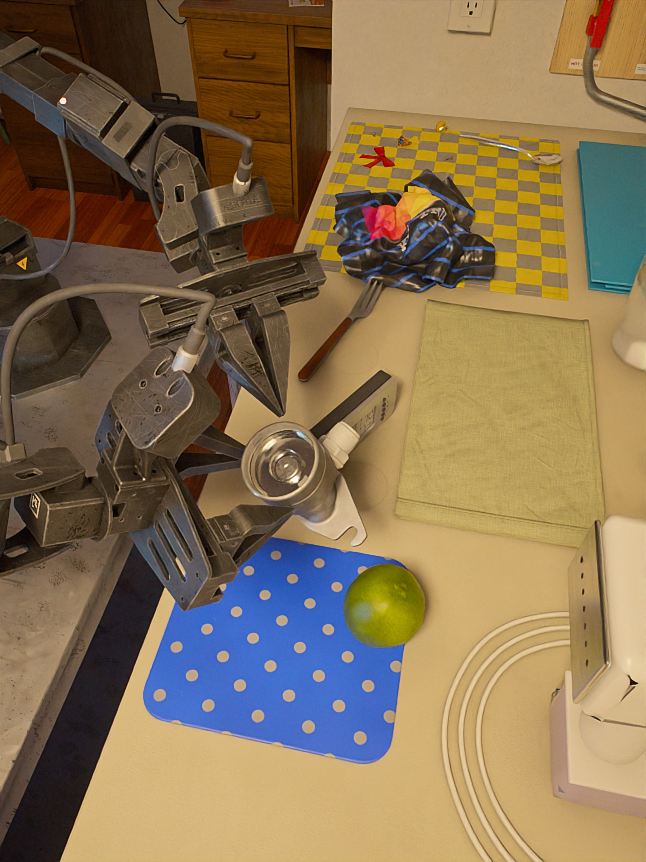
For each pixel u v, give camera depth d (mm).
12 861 1072
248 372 519
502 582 655
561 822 524
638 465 746
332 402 808
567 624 628
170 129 2497
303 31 2137
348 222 996
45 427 851
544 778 544
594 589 373
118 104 529
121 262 1072
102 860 508
